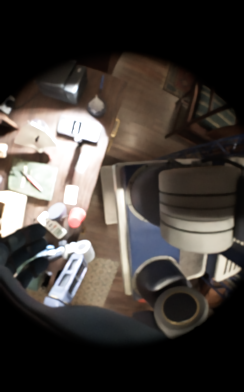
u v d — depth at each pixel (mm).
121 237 397
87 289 1678
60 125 585
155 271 339
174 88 1412
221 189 140
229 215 147
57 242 704
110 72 1078
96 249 1600
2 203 593
